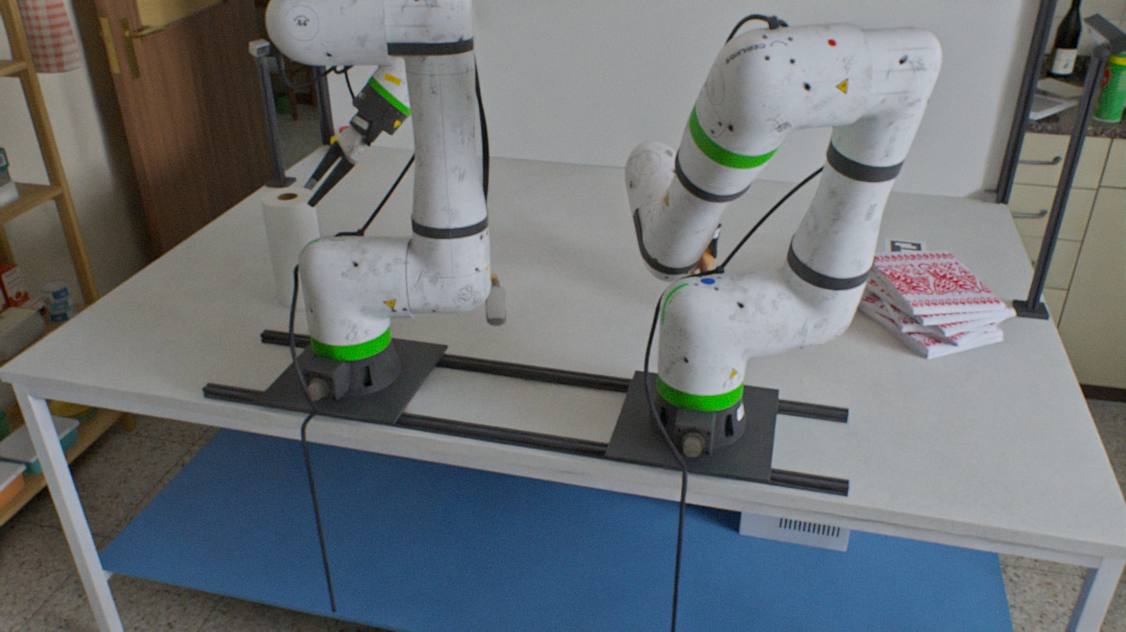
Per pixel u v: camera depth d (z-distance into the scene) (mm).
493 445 1503
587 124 2569
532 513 2126
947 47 2249
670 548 2027
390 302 1505
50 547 2356
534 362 1721
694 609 1876
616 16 2409
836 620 1849
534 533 2069
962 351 1750
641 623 1845
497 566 1981
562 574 1960
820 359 1727
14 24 2197
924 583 1934
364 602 1894
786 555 2007
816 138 2432
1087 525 1335
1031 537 1329
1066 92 2678
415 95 1387
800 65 1084
